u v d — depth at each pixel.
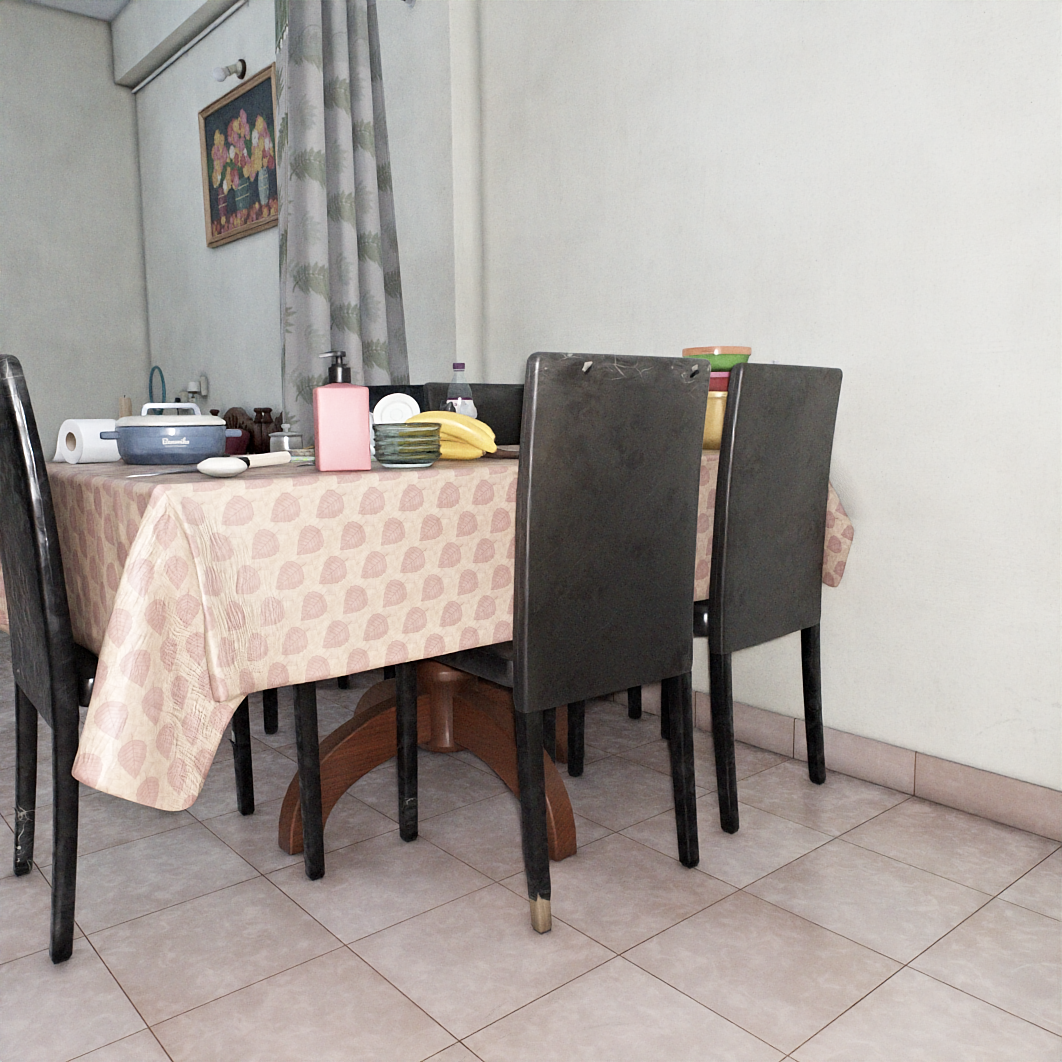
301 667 1.305
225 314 4.613
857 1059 1.208
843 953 1.445
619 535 1.548
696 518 1.666
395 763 2.260
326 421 1.404
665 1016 1.298
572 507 1.475
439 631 1.457
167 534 1.179
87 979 1.399
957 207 1.870
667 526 1.617
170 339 5.206
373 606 1.377
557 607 1.491
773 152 2.181
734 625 1.845
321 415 1.400
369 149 2.910
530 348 2.894
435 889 1.654
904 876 1.683
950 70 1.858
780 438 1.855
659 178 2.447
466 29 2.928
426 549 1.430
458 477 1.458
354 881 1.686
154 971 1.417
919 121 1.914
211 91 4.520
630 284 2.556
